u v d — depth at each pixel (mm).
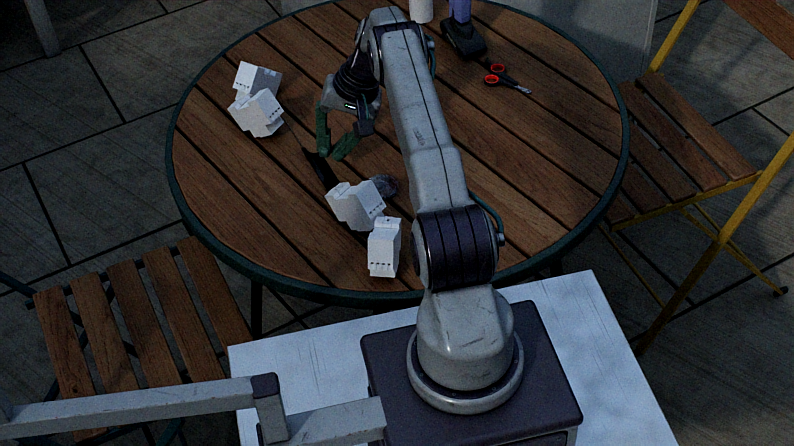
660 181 1906
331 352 1340
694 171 1919
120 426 1599
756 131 2663
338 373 1315
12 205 2634
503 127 1641
